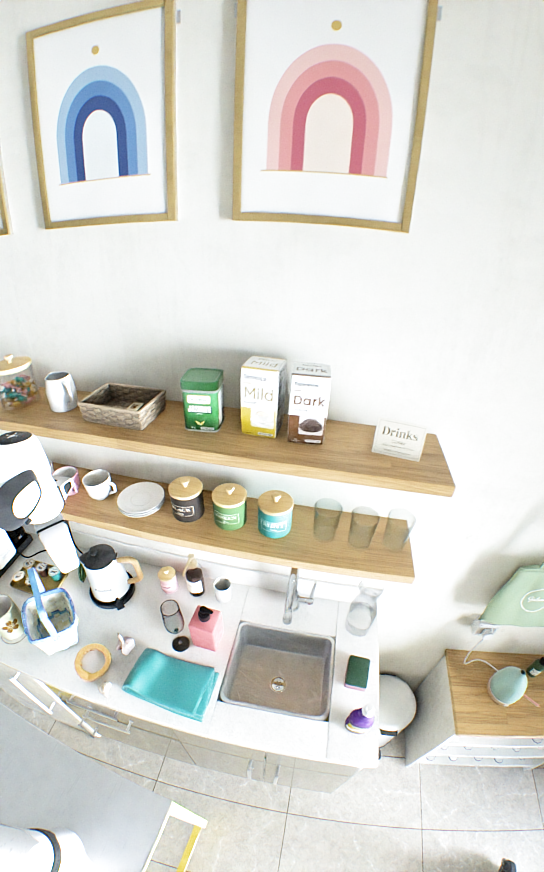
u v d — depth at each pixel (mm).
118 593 1094
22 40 461
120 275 720
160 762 1339
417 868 1007
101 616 1069
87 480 943
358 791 1278
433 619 1188
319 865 1034
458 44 403
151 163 576
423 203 556
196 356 799
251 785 1292
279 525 850
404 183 535
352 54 434
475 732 1006
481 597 1085
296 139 524
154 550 1219
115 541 1238
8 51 472
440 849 1059
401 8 381
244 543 857
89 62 477
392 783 1301
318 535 892
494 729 1008
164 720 825
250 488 987
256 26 427
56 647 914
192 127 542
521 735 980
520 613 987
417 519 946
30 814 595
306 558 828
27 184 628
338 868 1023
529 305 610
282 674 1087
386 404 783
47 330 823
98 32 446
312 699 1019
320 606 1167
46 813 605
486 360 687
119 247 686
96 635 1011
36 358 875
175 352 802
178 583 1212
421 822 1155
